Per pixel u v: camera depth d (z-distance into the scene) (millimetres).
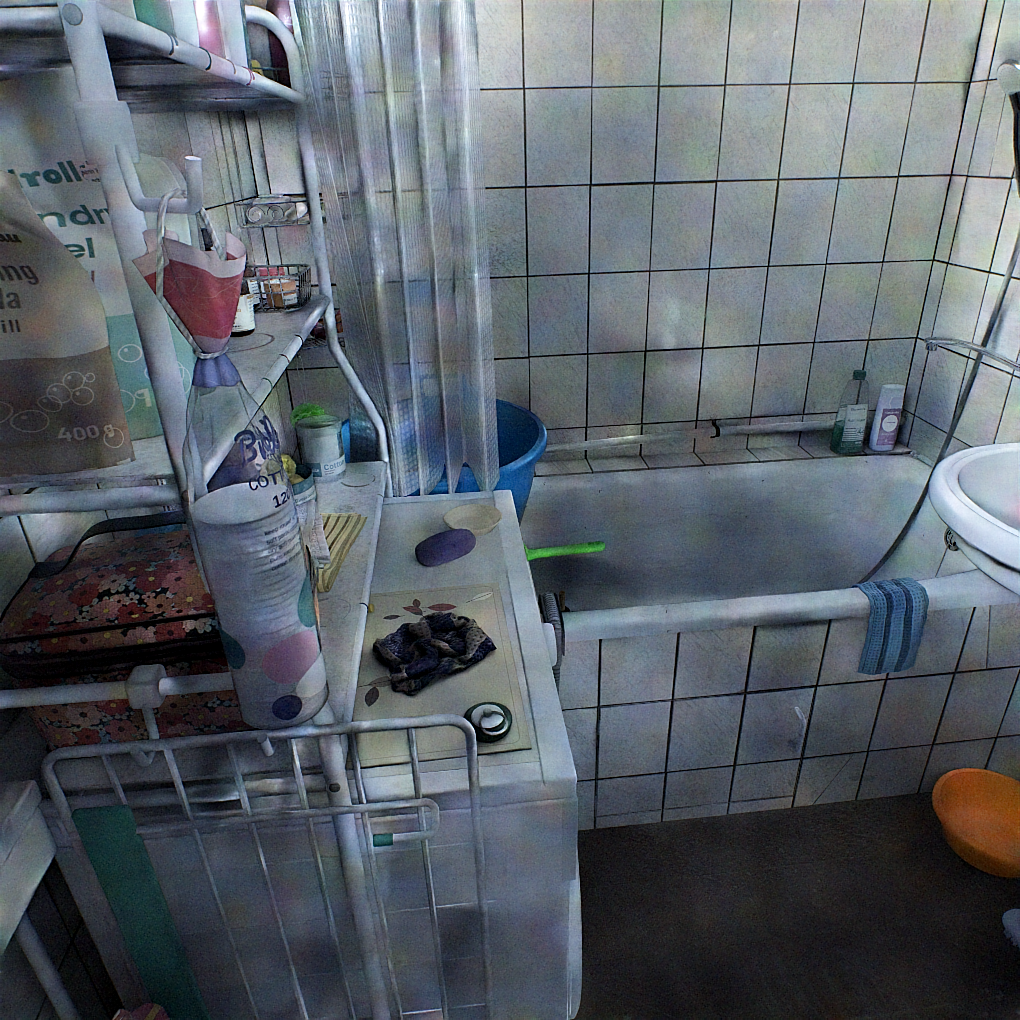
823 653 1455
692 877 1498
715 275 1872
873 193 1822
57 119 427
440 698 718
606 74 1646
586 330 1900
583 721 1466
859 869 1502
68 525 772
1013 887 1454
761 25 1634
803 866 1512
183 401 427
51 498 443
